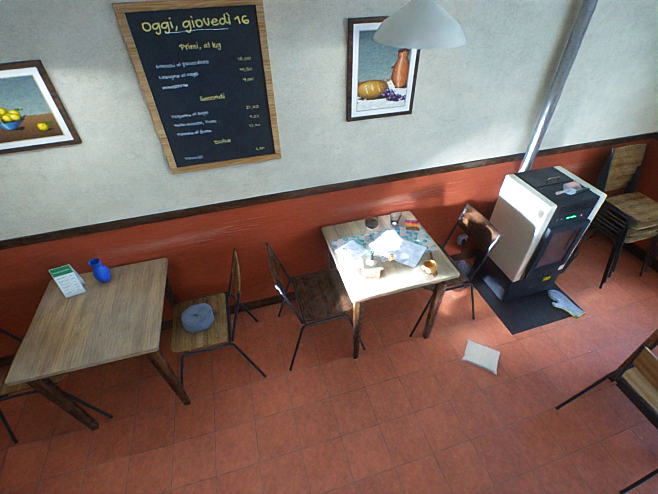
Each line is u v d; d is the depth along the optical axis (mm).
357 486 1849
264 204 2185
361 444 2011
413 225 2405
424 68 1912
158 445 2013
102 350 1672
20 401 2214
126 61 1494
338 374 2351
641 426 2049
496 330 2603
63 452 1981
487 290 2906
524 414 2124
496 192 2747
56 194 1768
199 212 2070
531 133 2451
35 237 1867
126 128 1668
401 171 2333
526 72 2115
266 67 1657
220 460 1952
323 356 2457
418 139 2206
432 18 1221
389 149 2191
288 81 1749
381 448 1992
